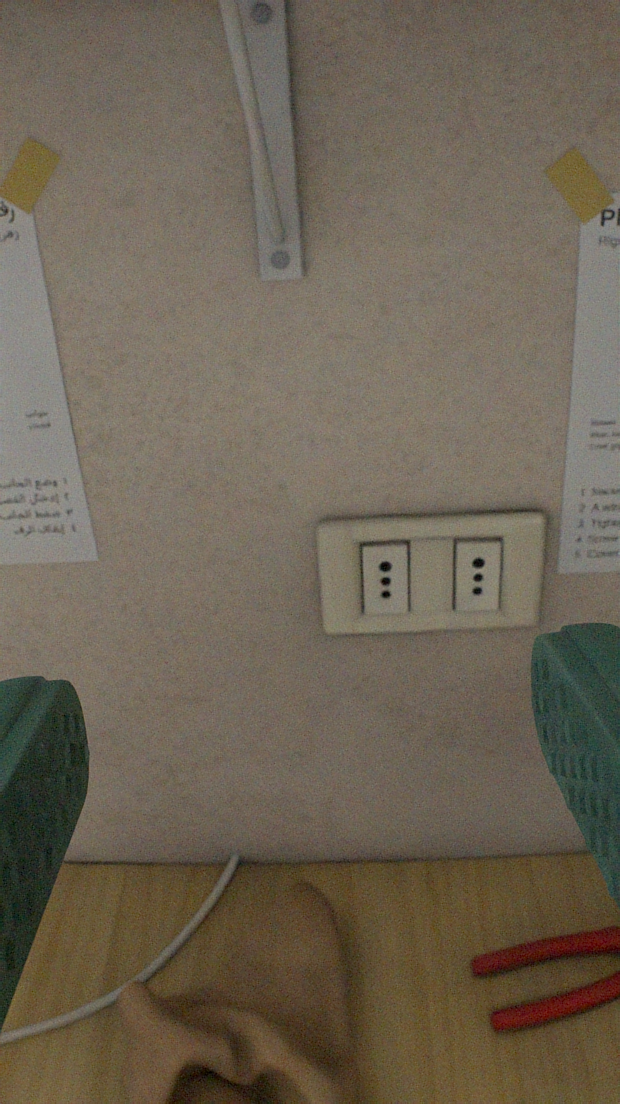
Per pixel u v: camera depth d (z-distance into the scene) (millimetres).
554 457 508
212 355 485
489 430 501
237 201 443
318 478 520
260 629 574
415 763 628
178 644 582
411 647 577
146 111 422
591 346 473
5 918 87
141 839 677
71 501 531
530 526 520
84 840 681
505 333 473
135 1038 498
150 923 642
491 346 477
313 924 604
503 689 592
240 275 462
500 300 464
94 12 399
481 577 540
